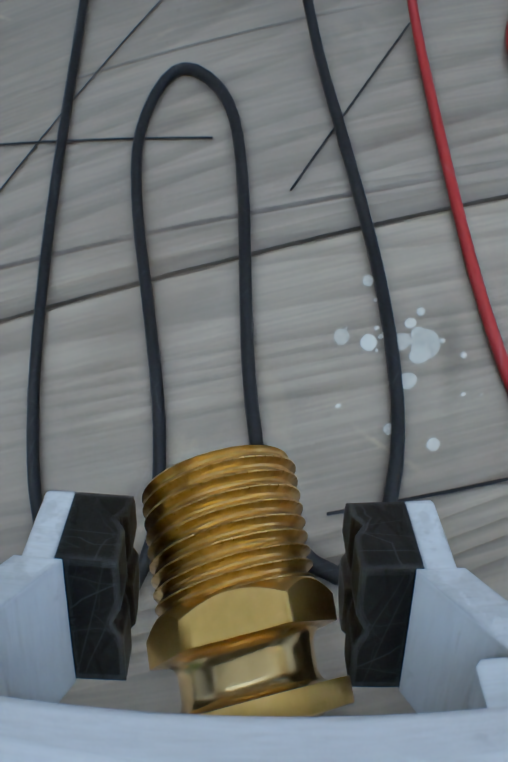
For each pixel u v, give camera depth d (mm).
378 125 213
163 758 57
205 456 101
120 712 62
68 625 96
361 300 189
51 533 98
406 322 183
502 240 189
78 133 233
